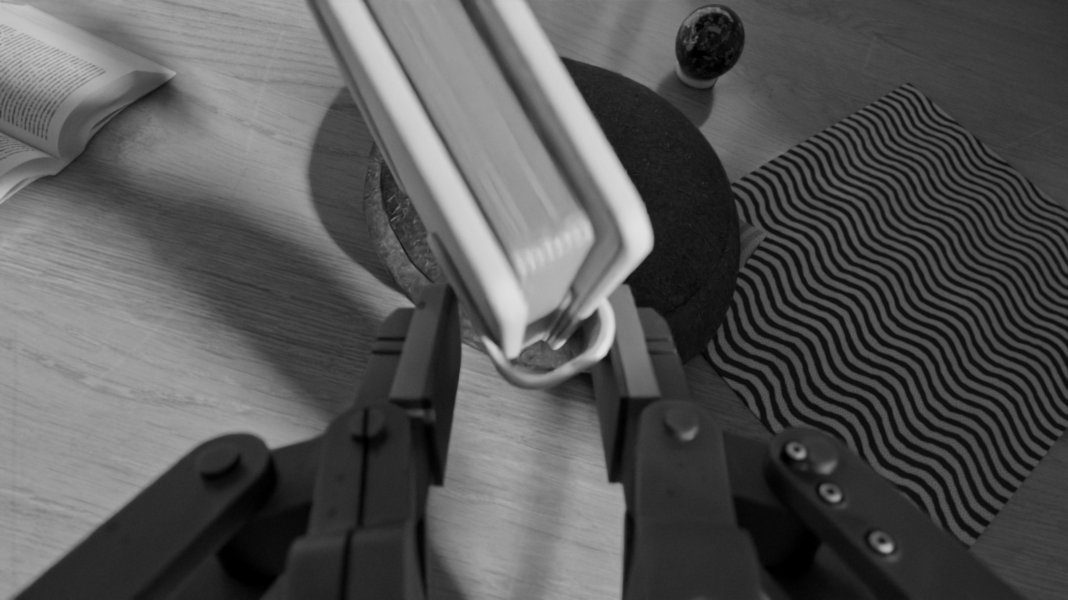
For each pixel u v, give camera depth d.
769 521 0.078
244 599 0.078
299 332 0.351
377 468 0.073
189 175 0.389
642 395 0.088
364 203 0.340
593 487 0.335
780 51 0.548
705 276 0.339
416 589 0.066
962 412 0.394
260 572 0.079
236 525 0.070
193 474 0.072
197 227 0.373
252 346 0.342
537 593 0.305
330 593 0.055
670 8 0.553
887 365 0.402
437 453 0.094
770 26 0.564
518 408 0.349
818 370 0.392
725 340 0.392
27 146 0.367
